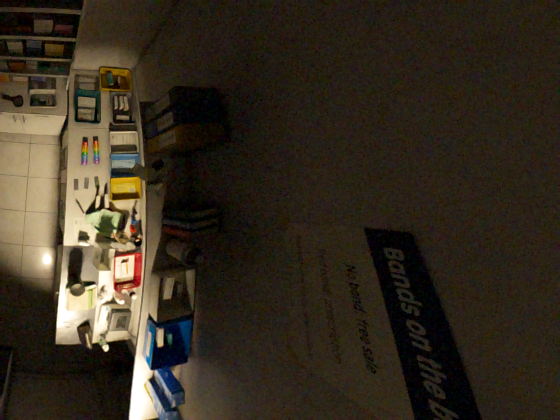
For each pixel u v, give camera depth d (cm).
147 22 129.2
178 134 71.0
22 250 186.7
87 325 88.3
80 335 82.5
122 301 89.3
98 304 97.5
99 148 156.7
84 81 184.7
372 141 14.7
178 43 110.4
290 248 25.9
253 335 22.5
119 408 58.1
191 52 97.4
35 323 140.6
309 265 19.3
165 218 76.9
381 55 14.0
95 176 146.5
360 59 18.2
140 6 117.7
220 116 69.9
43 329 136.3
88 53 167.6
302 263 21.1
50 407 66.3
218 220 59.4
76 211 134.5
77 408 64.6
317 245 19.6
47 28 112.4
